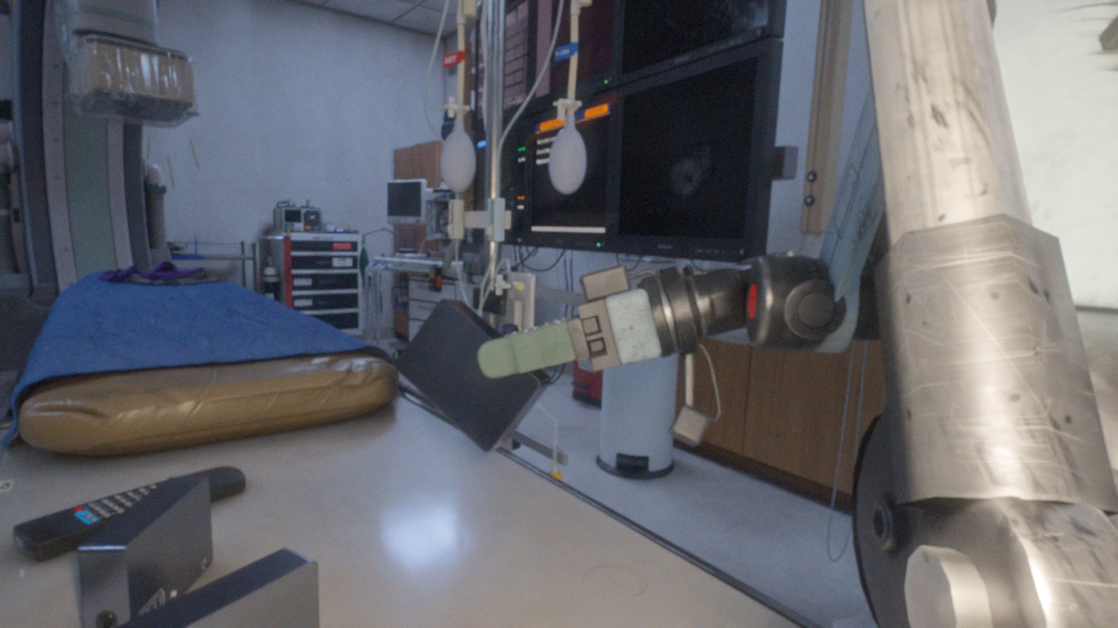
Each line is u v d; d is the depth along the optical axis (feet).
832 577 6.349
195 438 2.365
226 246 15.347
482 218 2.778
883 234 1.105
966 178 0.228
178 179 14.529
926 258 0.222
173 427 2.309
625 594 1.515
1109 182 0.322
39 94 7.777
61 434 2.148
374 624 1.368
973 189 0.225
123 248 8.708
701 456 9.736
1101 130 0.330
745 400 8.877
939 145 0.236
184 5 14.144
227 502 1.939
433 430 2.698
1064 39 0.359
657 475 8.831
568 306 14.728
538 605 1.458
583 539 1.781
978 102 0.239
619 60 4.394
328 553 1.658
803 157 9.668
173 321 3.778
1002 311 0.202
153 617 1.000
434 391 1.586
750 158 3.365
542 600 1.479
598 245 4.733
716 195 3.619
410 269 13.657
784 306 1.080
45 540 1.567
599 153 4.688
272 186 16.411
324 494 2.020
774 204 10.128
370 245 18.290
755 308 1.150
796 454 8.271
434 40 18.660
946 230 0.222
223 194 15.151
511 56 5.968
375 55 17.626
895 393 0.230
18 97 7.666
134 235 8.891
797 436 8.243
